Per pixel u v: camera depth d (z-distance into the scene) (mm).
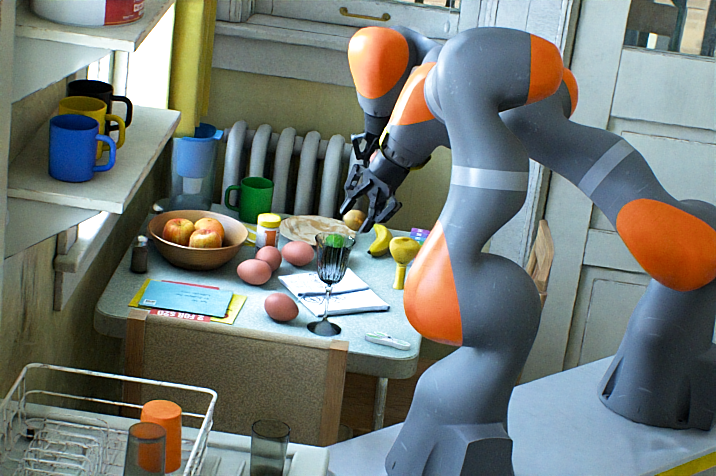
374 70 3777
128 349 3428
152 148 3169
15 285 3240
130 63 4302
